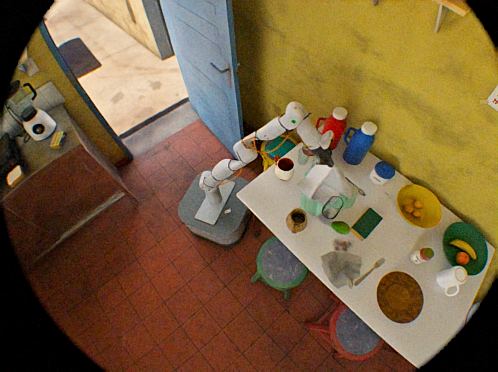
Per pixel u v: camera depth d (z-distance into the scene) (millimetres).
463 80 748
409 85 927
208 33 1244
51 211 1361
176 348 1335
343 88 1205
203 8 1129
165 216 1854
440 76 807
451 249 987
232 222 1524
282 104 1694
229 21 1031
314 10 1043
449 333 779
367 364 1268
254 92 1880
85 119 1602
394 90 995
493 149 785
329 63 1175
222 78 1426
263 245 1294
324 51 1151
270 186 1193
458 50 702
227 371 1268
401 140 1121
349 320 1073
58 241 1514
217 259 1668
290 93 1553
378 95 1073
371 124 1078
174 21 1550
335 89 1250
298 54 1293
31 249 1353
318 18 1055
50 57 1181
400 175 1229
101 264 1622
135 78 2917
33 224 1281
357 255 996
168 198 1945
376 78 1027
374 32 902
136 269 1614
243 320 1442
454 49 711
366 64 1022
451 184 1031
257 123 2161
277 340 1374
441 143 961
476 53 656
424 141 1024
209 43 1299
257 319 1446
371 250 1006
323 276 949
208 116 2155
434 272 938
